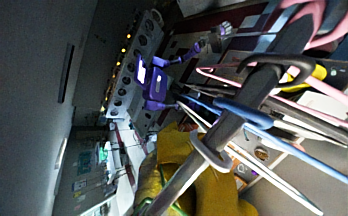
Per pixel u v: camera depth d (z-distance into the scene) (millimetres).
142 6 3338
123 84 3824
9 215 569
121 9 3005
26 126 664
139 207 147
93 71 3470
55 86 1162
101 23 2879
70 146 5110
